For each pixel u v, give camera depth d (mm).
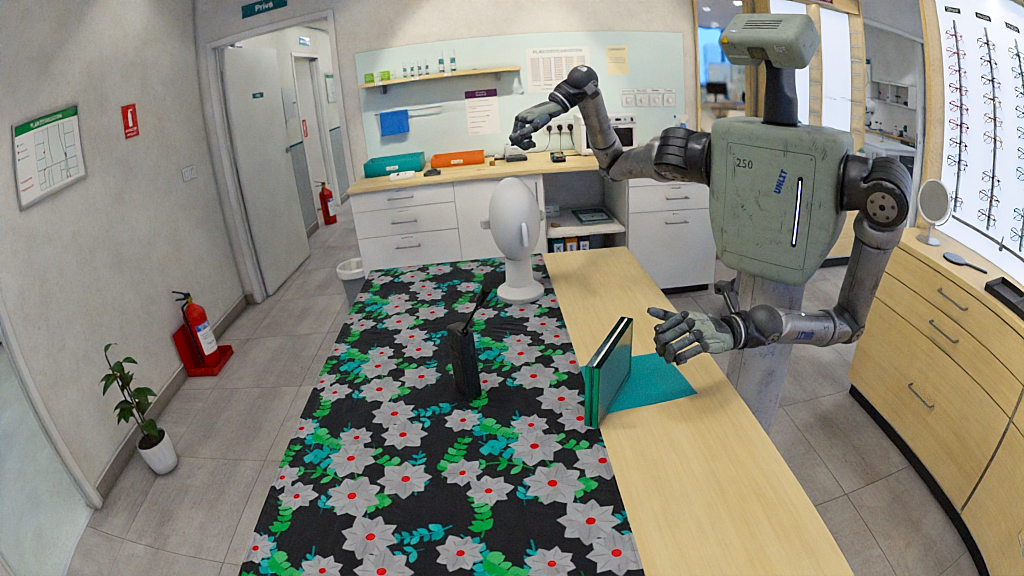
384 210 2695
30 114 1155
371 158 3043
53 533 1201
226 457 1917
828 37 2852
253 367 2641
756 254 863
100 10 1511
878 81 4840
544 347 974
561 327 1041
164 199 2439
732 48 748
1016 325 840
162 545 1384
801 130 727
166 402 2278
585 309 1109
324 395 867
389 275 1389
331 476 672
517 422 771
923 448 1325
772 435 1818
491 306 1158
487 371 912
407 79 2773
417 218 2729
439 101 3005
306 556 531
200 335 2533
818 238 767
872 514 1302
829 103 3079
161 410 2214
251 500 1684
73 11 1262
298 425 786
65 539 1209
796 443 1745
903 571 1013
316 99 5575
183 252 2649
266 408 2270
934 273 1299
